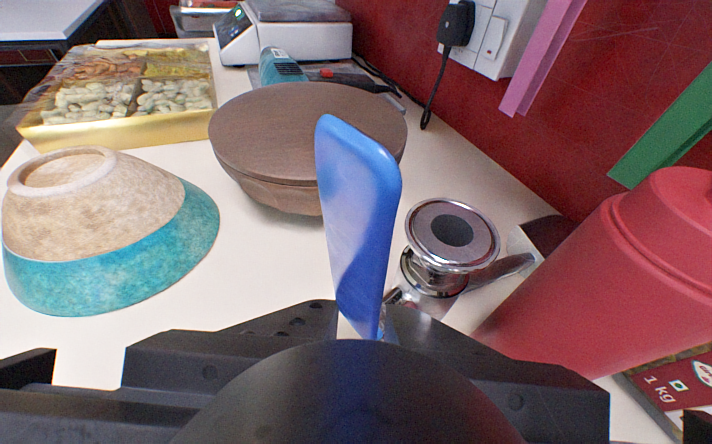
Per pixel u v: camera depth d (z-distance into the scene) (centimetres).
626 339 9.7
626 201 9.4
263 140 22.5
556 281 11.4
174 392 5.0
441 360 5.7
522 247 25.7
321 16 58.3
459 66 42.4
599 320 10.0
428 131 45.9
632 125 25.2
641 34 23.3
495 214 32.6
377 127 25.3
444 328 10.1
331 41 61.5
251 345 5.6
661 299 8.3
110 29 202.0
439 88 47.7
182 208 24.5
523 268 23.9
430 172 37.6
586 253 10.1
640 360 10.3
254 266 25.1
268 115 24.5
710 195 8.1
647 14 22.7
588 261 10.0
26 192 18.3
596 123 27.8
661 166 20.5
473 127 42.8
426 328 9.9
